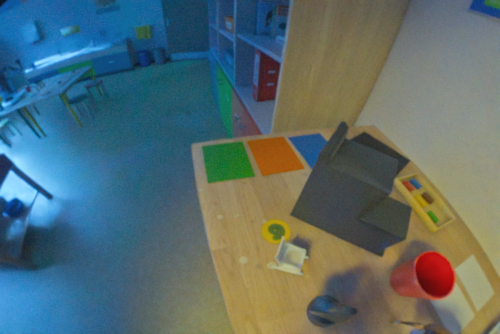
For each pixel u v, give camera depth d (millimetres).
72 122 2111
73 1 1928
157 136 1940
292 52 494
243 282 341
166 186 1528
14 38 1843
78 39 2631
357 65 574
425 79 468
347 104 730
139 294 977
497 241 347
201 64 3594
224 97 1581
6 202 1047
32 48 2255
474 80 331
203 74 3174
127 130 1997
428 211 453
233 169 522
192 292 1029
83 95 1958
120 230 1241
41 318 717
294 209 412
